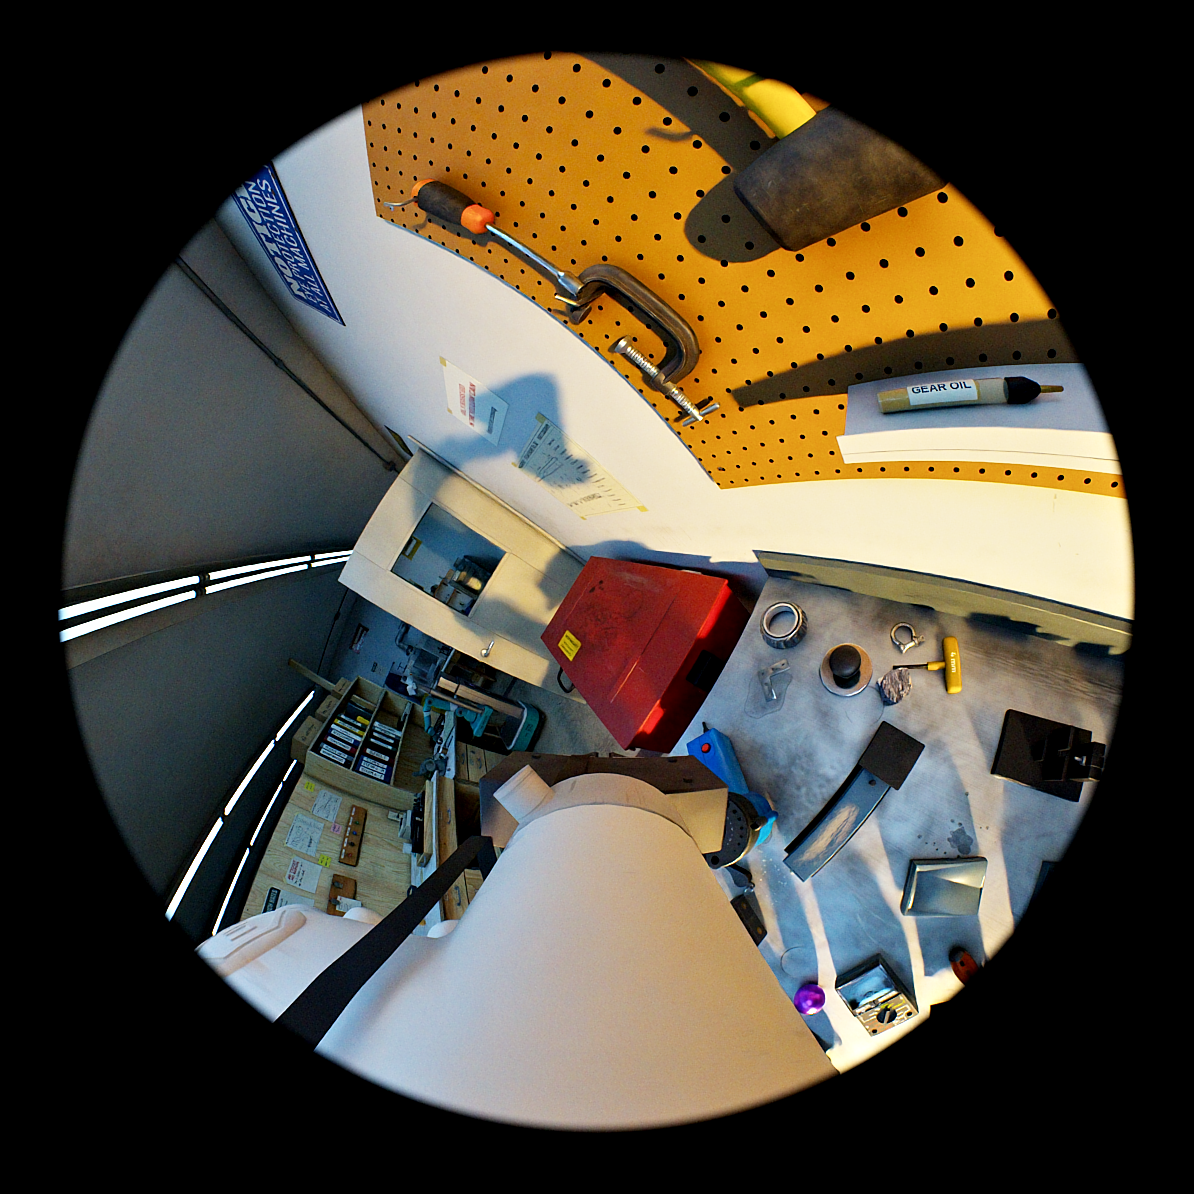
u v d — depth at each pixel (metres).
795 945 0.104
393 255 0.141
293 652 1.784
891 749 0.163
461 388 0.493
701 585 0.604
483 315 0.257
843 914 0.097
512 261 0.147
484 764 1.935
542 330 0.260
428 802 1.236
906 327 0.050
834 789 0.223
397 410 0.859
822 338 0.104
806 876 0.152
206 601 0.476
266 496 0.776
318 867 0.549
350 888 0.580
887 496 0.185
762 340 0.139
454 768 1.646
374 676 3.655
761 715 0.376
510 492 1.223
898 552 0.224
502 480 1.097
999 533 0.078
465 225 0.088
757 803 0.258
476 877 0.902
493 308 0.240
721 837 0.095
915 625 0.228
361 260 0.137
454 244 0.125
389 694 2.334
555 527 1.397
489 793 0.107
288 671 1.749
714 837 0.096
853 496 0.225
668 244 0.097
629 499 0.624
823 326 0.096
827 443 0.183
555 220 0.096
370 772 1.339
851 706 0.267
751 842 0.198
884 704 0.227
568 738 2.033
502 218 0.095
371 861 0.856
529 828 0.062
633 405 0.332
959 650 0.156
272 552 1.027
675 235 0.087
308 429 0.848
